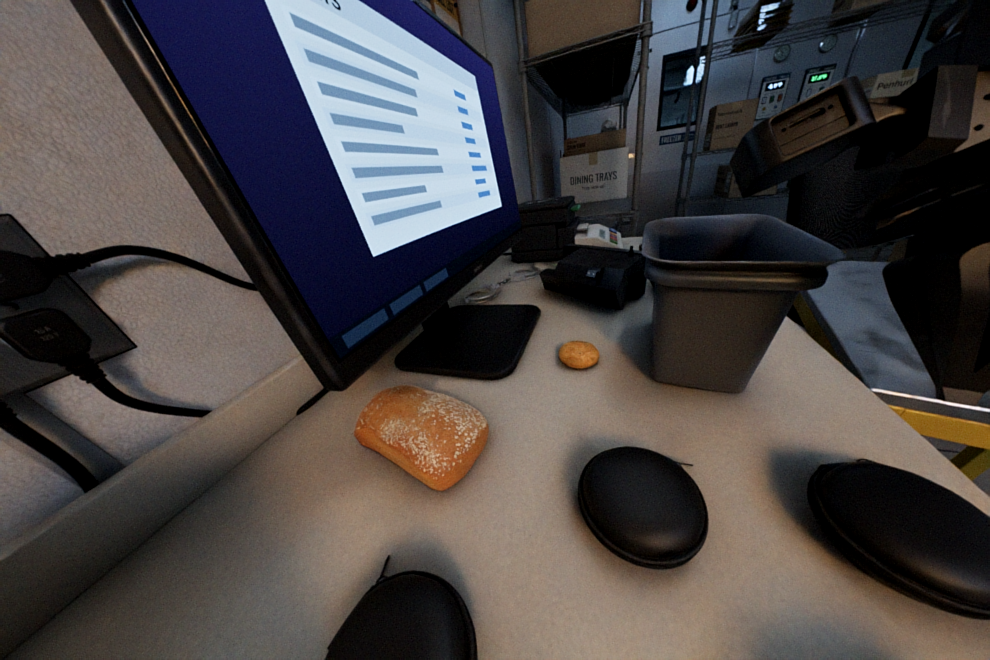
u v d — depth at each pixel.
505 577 0.163
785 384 0.254
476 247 0.367
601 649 0.130
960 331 0.109
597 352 0.329
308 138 0.159
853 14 1.135
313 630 0.152
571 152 1.530
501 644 0.137
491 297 0.572
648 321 0.399
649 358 0.325
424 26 0.261
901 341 0.291
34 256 0.178
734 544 0.157
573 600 0.148
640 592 0.146
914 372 0.251
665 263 0.206
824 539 0.149
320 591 0.170
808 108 0.120
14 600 0.158
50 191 0.184
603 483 0.172
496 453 0.245
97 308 0.207
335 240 0.177
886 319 0.330
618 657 0.126
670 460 0.180
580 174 1.541
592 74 1.174
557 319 0.449
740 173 0.154
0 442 0.171
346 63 0.181
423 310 0.265
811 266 0.166
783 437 0.209
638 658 0.125
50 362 0.175
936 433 0.232
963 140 0.094
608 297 0.436
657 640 0.129
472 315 0.487
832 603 0.127
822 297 0.401
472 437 0.227
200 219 0.265
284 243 0.148
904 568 0.115
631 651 0.127
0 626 0.154
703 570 0.149
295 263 0.154
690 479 0.168
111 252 0.200
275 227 0.144
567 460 0.227
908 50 1.895
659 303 0.239
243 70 0.128
